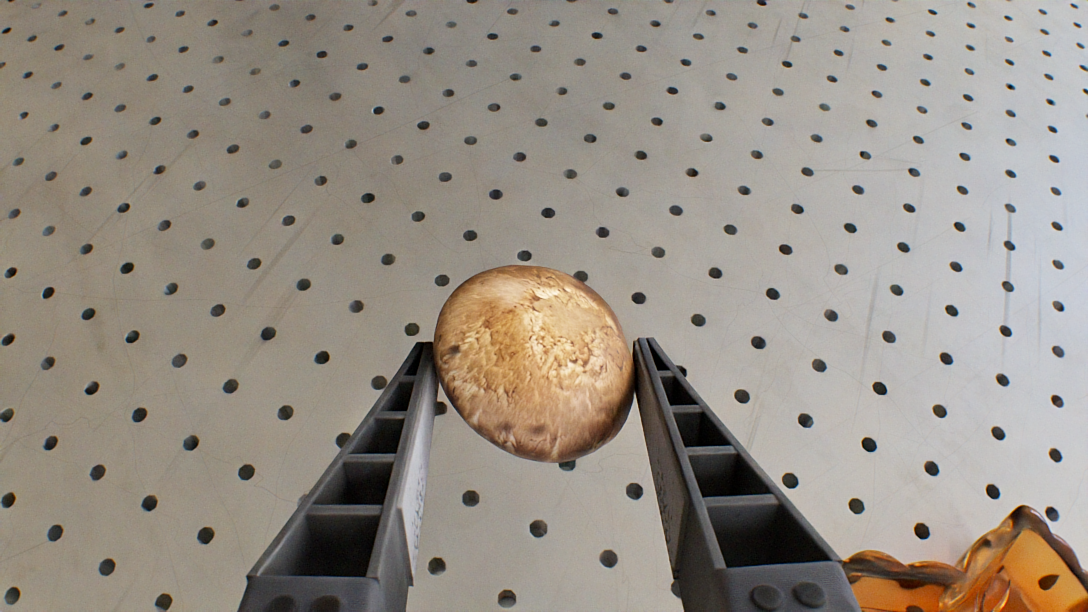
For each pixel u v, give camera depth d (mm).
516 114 350
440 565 243
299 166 327
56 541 228
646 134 345
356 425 258
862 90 371
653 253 312
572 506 244
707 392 270
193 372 267
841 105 363
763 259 306
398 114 347
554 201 320
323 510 115
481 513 242
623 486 249
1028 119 366
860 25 404
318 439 255
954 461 256
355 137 338
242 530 235
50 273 290
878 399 270
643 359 164
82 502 237
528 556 235
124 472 244
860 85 373
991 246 315
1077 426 265
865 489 250
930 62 389
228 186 319
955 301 297
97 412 256
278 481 245
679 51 382
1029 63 395
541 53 376
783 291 297
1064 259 312
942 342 285
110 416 255
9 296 283
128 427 253
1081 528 241
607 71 370
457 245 304
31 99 351
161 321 279
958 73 385
